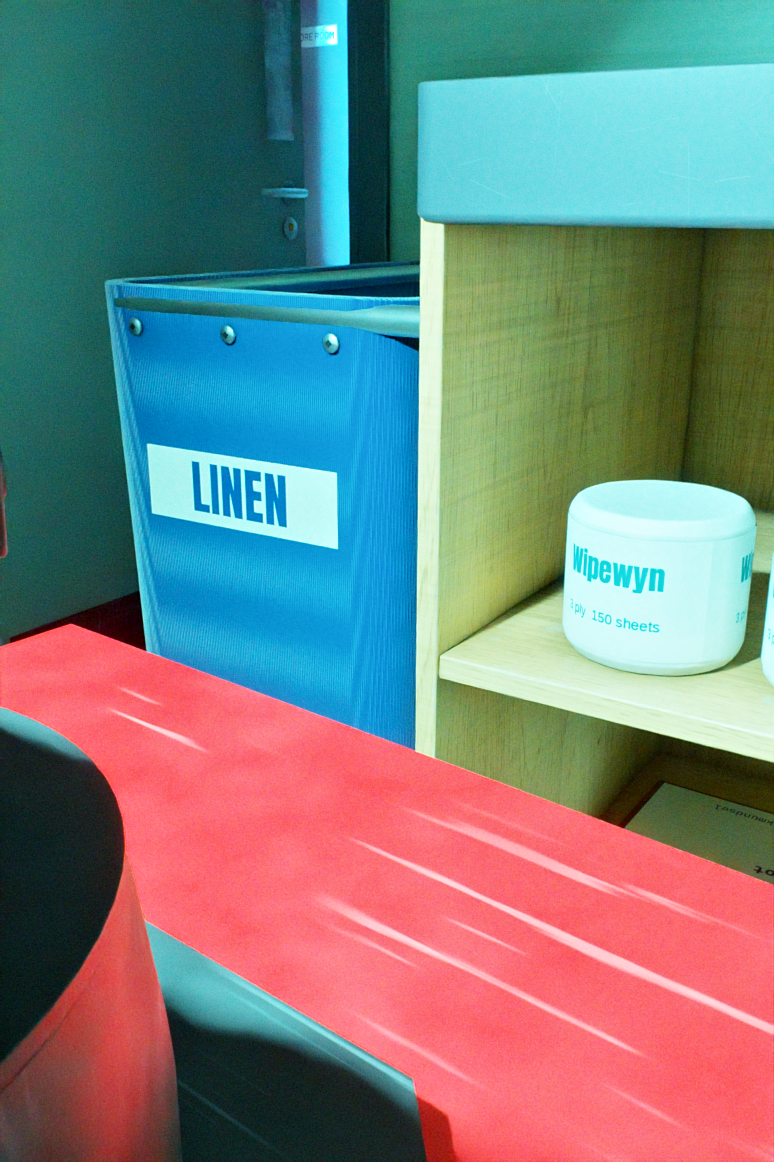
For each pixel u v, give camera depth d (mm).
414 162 1188
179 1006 213
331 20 3578
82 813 142
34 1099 106
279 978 235
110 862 131
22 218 1908
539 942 247
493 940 247
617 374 859
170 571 796
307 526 712
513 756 810
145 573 813
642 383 911
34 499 2033
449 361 628
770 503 1014
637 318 875
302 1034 206
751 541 643
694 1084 207
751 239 962
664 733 611
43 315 1979
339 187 3725
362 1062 200
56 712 357
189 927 251
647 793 1048
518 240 676
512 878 270
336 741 338
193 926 252
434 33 1138
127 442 786
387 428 670
